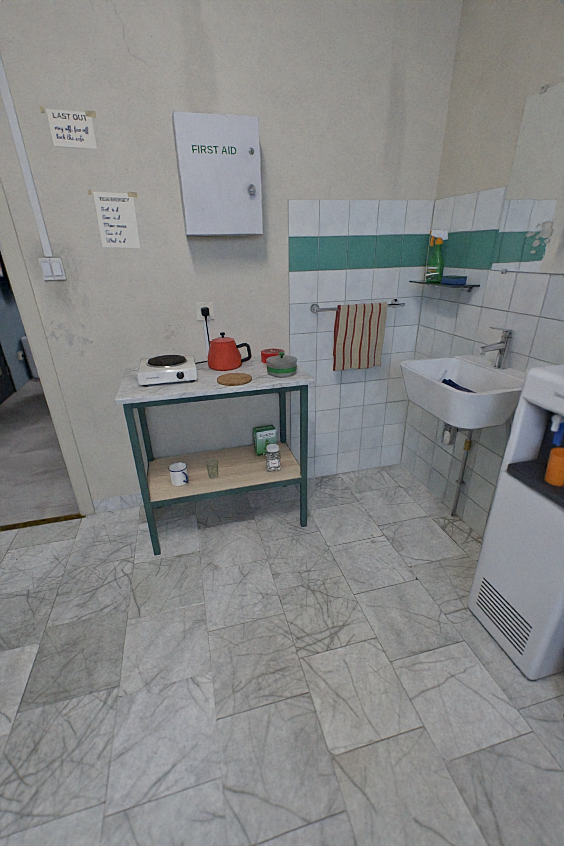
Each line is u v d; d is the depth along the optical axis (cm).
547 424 118.8
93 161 151.9
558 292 135.4
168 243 169.6
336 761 108.5
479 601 143.3
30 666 135.3
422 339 214.0
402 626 145.9
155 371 157.2
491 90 153.2
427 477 226.3
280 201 174.1
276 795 102.2
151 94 148.3
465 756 109.1
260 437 201.5
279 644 140.3
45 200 153.0
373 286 200.3
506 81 146.5
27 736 116.1
